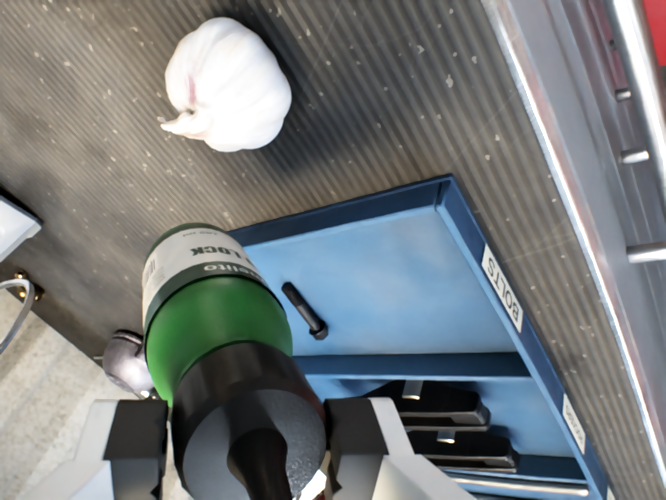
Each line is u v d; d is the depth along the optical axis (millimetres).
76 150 311
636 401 285
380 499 98
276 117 198
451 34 179
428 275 267
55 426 575
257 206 285
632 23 218
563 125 221
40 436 562
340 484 98
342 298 311
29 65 272
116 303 453
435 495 88
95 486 85
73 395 599
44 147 321
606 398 291
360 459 96
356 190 248
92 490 84
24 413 554
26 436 551
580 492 361
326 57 203
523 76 183
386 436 100
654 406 320
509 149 202
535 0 225
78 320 519
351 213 242
